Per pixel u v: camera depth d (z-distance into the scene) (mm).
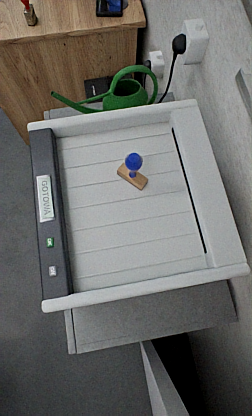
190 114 508
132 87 699
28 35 938
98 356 1292
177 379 1264
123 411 1224
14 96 1208
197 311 609
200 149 485
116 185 503
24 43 970
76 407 1228
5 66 1049
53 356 1291
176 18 716
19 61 1038
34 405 1230
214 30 527
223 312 609
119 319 603
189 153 482
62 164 515
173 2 719
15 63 1044
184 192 499
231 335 706
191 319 604
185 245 469
